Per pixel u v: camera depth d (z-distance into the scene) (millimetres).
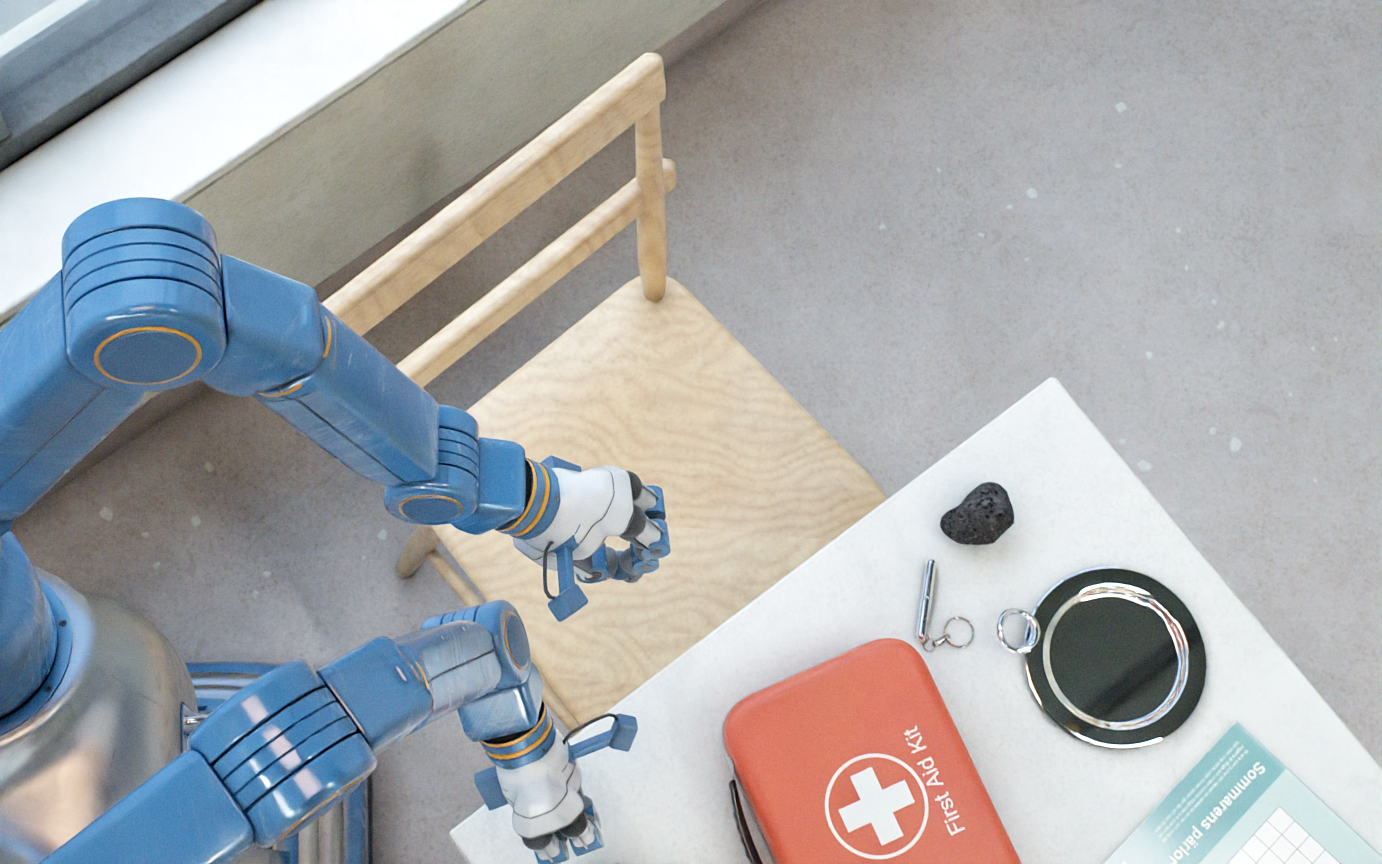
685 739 2109
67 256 1518
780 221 3017
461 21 2483
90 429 1585
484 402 2479
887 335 2985
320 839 2620
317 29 2440
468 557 2436
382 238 2888
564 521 1820
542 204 3008
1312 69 3099
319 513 2897
